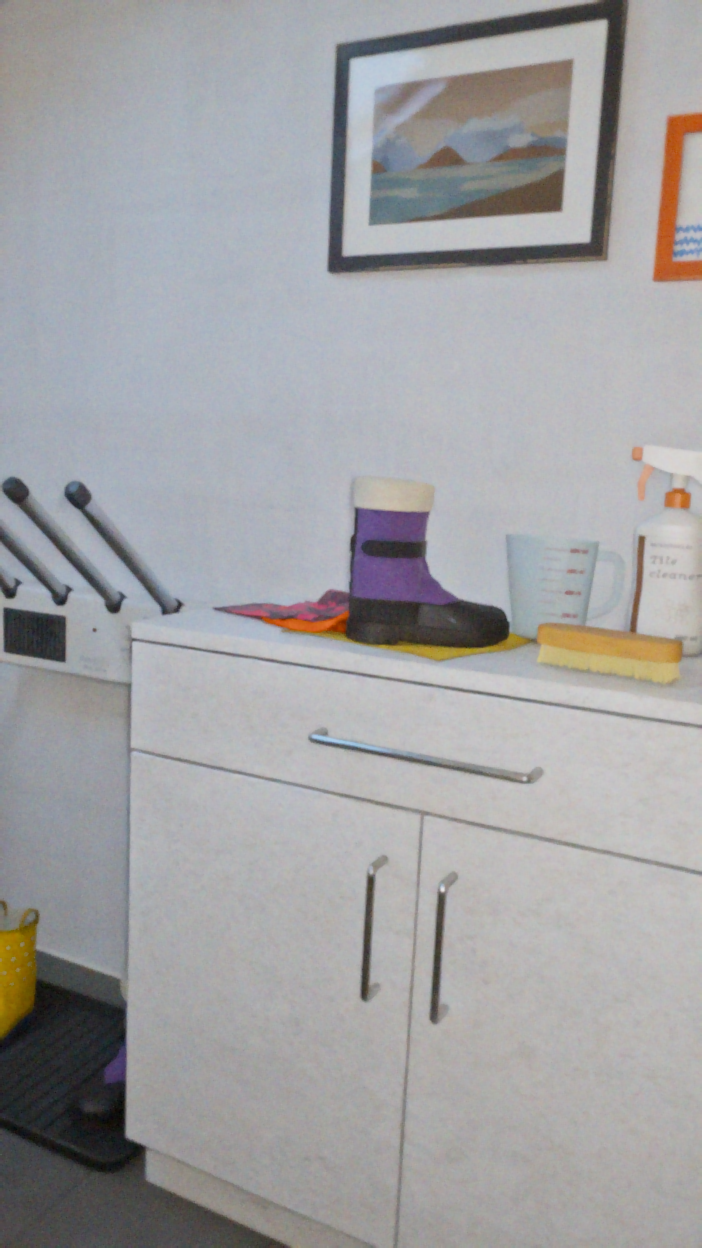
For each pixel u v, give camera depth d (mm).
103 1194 1435
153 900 1328
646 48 1286
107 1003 1879
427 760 1074
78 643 1742
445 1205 1176
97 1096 1564
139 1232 1368
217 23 1567
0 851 2018
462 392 1455
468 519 1474
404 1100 1189
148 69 1636
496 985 1111
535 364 1401
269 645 1195
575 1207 1099
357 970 1193
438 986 1102
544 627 1122
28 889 1994
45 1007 1893
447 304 1449
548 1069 1094
